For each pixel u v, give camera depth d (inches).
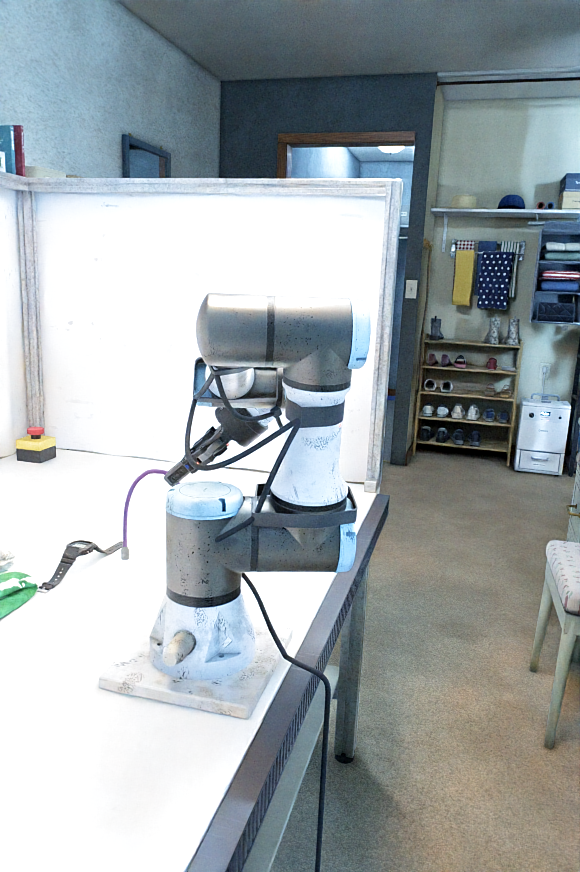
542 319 171.95
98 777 24.83
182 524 29.32
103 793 24.07
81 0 115.14
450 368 182.74
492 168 181.90
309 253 60.22
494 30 131.30
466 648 89.43
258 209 60.67
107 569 42.37
